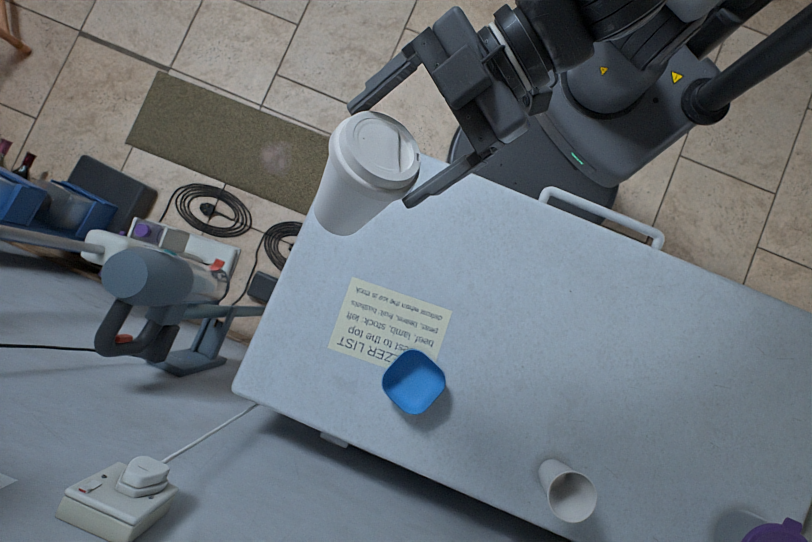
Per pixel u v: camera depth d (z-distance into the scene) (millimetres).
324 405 804
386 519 756
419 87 1730
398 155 408
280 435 916
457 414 802
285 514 644
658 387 805
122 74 1736
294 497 701
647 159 813
